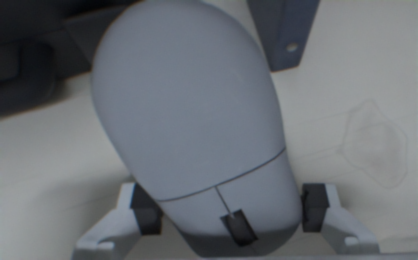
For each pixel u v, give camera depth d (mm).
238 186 131
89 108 229
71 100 227
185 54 107
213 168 124
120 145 119
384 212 260
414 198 264
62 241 223
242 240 144
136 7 107
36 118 223
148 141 116
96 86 111
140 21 105
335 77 258
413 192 264
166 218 235
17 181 220
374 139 261
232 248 155
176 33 106
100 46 109
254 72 117
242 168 127
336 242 161
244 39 114
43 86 184
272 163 133
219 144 120
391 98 265
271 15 205
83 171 227
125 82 108
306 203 158
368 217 258
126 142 117
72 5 166
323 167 254
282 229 157
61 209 224
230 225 141
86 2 167
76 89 228
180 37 106
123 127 114
